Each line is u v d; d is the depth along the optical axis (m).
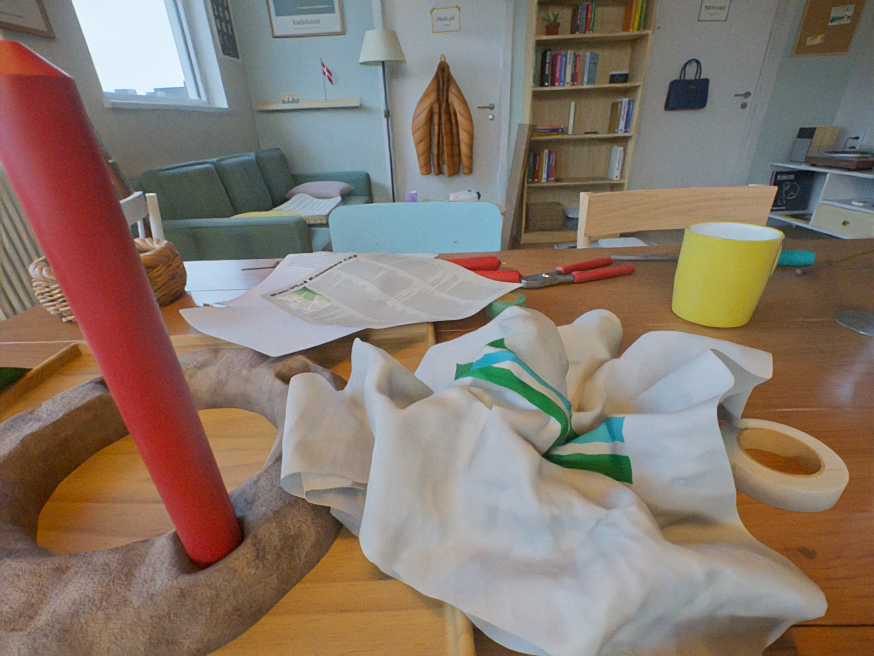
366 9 3.031
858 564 0.207
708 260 0.409
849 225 2.765
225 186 2.363
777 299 0.492
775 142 3.383
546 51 2.932
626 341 0.417
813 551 0.214
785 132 3.348
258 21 3.074
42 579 0.177
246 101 3.237
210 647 0.176
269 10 3.027
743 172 3.479
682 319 0.455
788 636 0.180
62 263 0.122
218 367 0.329
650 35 2.816
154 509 0.246
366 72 3.210
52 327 0.505
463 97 3.173
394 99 3.358
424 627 0.183
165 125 2.276
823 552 0.213
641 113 3.294
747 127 3.379
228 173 2.376
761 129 3.342
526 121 3.122
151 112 2.169
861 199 2.934
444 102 3.214
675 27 3.111
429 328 0.411
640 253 0.672
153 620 0.166
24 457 0.254
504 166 3.490
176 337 0.418
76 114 0.114
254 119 3.367
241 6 3.035
